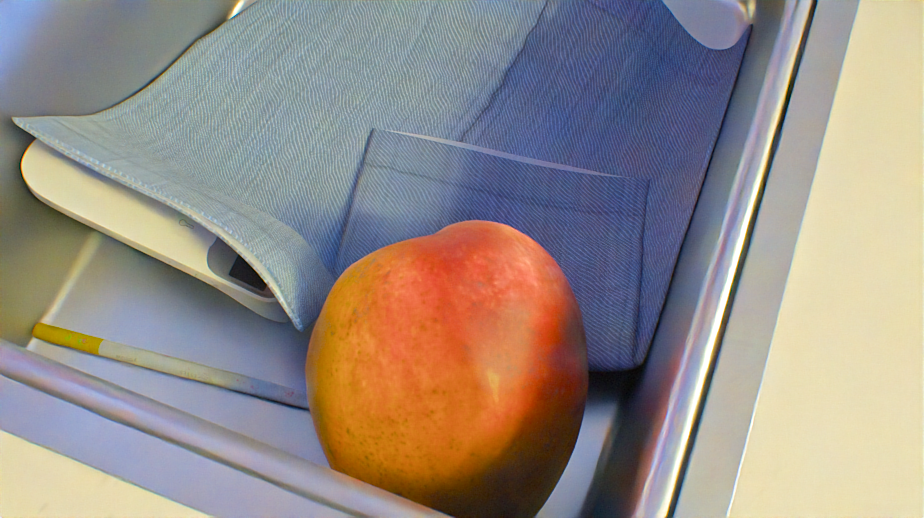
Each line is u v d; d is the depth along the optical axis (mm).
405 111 527
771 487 272
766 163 321
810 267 303
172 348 471
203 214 388
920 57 339
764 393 285
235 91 530
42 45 407
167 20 497
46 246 460
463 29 538
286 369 466
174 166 475
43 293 471
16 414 281
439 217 492
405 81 538
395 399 336
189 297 484
